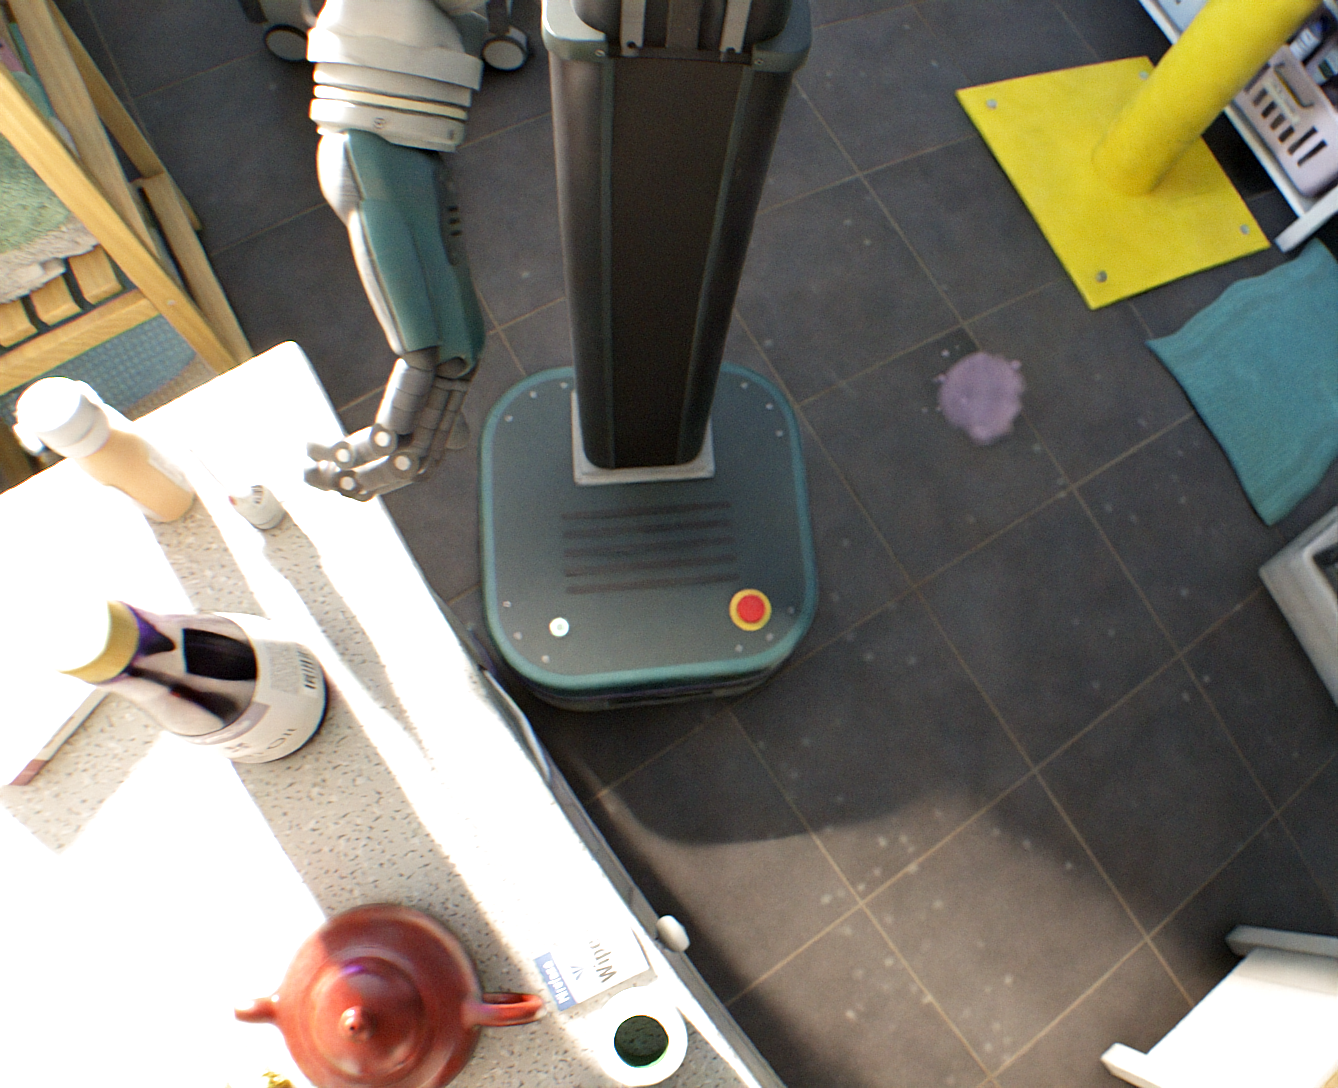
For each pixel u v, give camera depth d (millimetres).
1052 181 1637
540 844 406
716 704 1265
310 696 350
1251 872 1547
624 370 785
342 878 367
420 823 386
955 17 1648
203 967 335
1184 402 1669
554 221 1283
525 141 1283
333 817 370
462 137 317
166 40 1076
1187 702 1556
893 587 1395
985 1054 1318
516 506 981
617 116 470
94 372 794
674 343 757
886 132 1536
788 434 1121
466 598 1155
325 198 1149
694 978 1074
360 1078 318
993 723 1417
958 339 1513
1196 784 1535
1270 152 1758
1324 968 1248
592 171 514
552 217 1283
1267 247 1829
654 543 1035
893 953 1296
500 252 1244
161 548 356
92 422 283
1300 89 1598
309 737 362
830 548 1368
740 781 1259
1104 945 1421
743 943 1220
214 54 1104
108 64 1037
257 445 380
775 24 439
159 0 1077
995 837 1386
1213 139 1847
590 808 1175
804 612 1092
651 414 890
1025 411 1536
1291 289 1828
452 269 329
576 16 407
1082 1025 1383
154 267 650
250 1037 338
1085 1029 1384
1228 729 1578
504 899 395
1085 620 1509
